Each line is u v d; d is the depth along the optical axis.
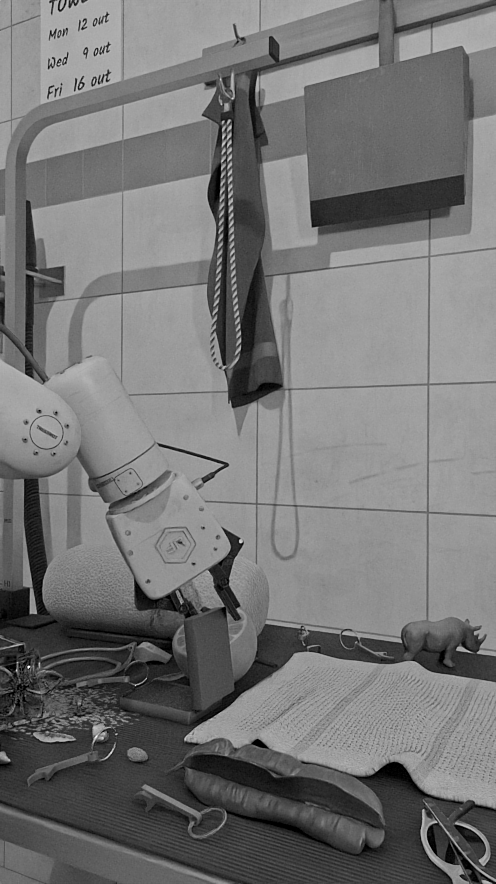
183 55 1.299
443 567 1.071
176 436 1.300
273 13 1.214
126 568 0.980
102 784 0.580
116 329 1.367
